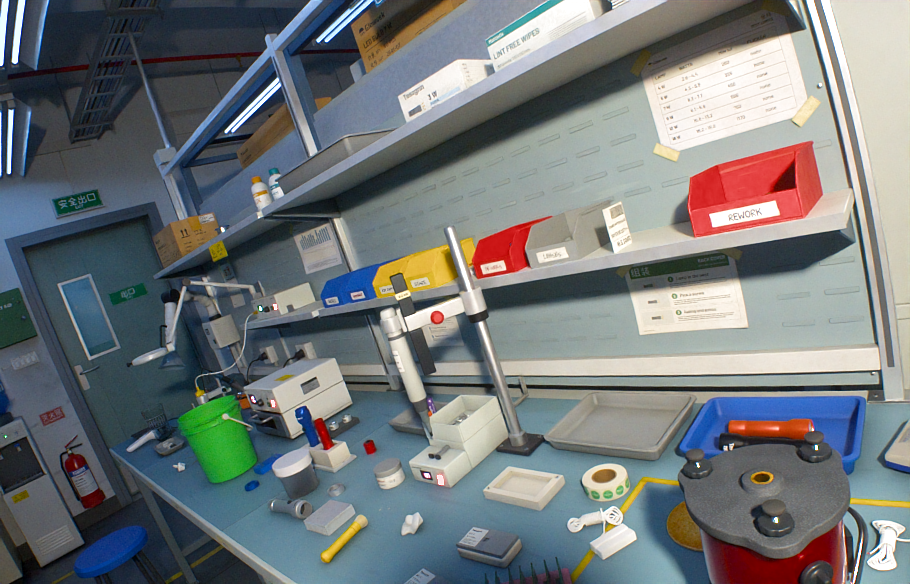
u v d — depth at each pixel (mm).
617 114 911
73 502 3420
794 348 835
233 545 1018
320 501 1088
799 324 819
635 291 1010
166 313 2235
